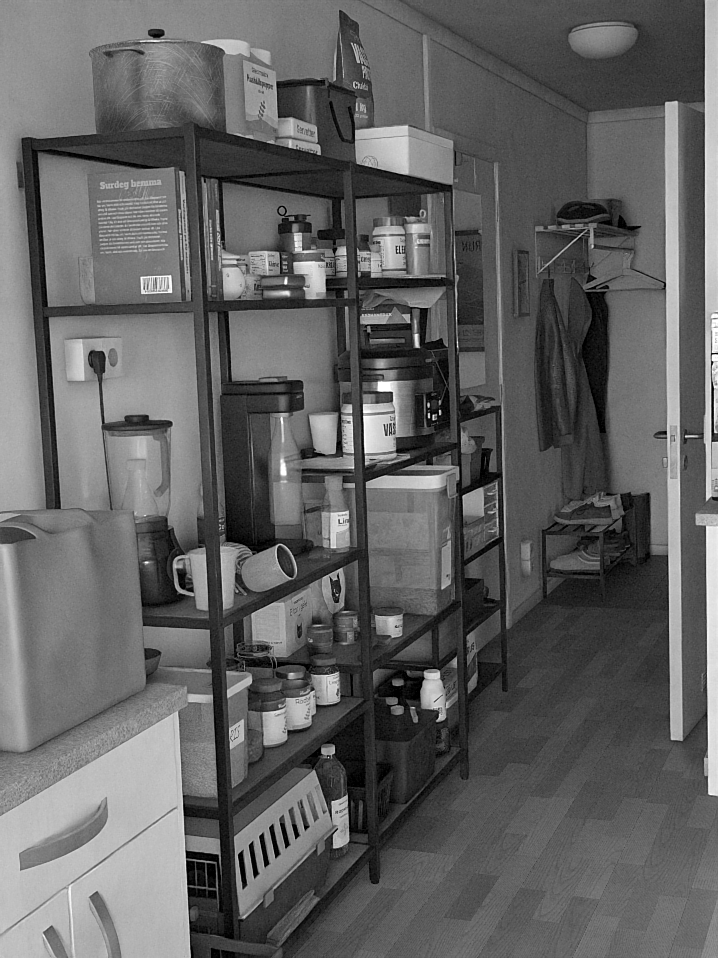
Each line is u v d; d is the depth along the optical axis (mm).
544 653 5647
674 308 4274
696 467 4525
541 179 6617
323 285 3136
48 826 1718
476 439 4722
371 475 3386
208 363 2565
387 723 3858
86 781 1797
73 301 2839
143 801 1936
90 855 1809
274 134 3050
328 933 3192
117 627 1923
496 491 4926
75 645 1823
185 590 2802
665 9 4944
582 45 5182
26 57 2681
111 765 1855
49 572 1785
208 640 3418
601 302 7488
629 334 7630
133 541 1972
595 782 4121
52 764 1696
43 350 2681
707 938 3104
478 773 4235
